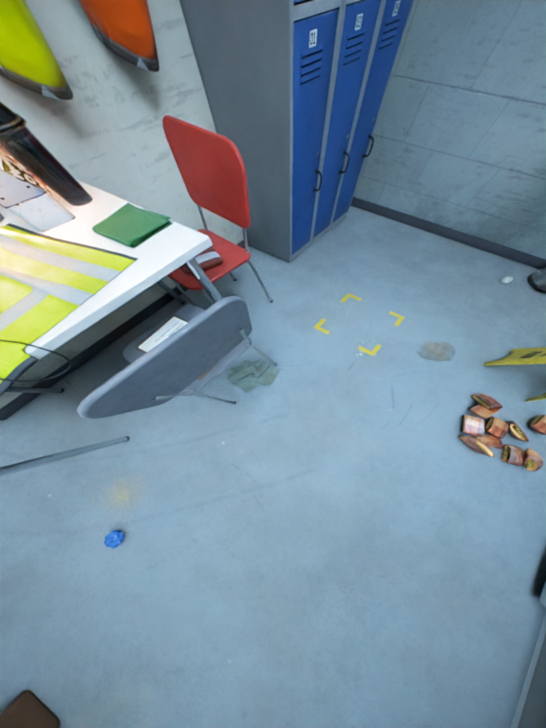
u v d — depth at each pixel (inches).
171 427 38.06
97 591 29.37
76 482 34.63
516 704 25.34
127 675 26.29
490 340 45.10
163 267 16.71
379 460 35.89
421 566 30.40
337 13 21.60
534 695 24.96
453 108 37.56
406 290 50.53
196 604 28.84
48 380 39.66
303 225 45.76
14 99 18.63
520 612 28.50
